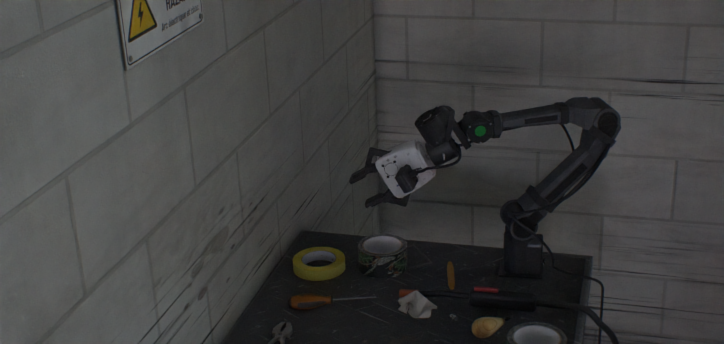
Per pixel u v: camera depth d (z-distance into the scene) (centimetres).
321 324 206.8
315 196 257.1
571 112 210.4
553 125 299.4
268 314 211.3
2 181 128.2
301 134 242.8
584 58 289.2
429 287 219.3
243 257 211.3
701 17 276.3
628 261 309.9
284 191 233.6
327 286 221.3
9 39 127.5
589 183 303.4
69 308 145.9
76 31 142.6
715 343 312.9
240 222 208.3
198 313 190.7
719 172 291.7
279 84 225.4
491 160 308.9
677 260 305.6
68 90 141.6
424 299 209.6
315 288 220.7
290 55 231.2
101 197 152.5
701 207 297.2
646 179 298.3
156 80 167.4
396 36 301.5
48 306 140.5
